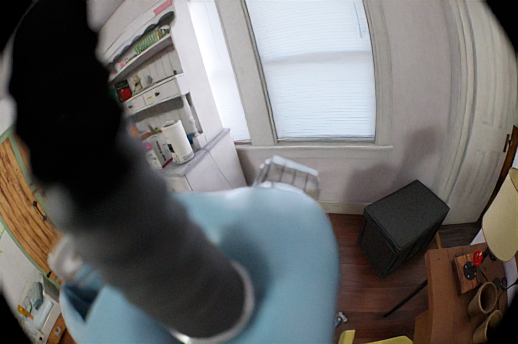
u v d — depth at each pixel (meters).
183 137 1.017
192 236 0.082
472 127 0.607
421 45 0.634
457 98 0.622
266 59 1.108
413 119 0.938
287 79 1.154
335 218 1.600
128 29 1.162
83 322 0.074
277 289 0.107
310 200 0.199
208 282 0.080
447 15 0.363
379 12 0.632
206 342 0.082
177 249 0.063
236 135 1.573
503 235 0.118
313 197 0.273
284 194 0.191
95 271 0.117
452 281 0.301
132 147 0.053
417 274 0.893
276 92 1.235
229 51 1.113
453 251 0.381
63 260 0.088
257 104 1.303
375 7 0.621
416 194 1.024
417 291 0.493
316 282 0.115
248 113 1.371
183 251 0.066
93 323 0.072
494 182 0.618
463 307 0.197
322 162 1.414
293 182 0.276
